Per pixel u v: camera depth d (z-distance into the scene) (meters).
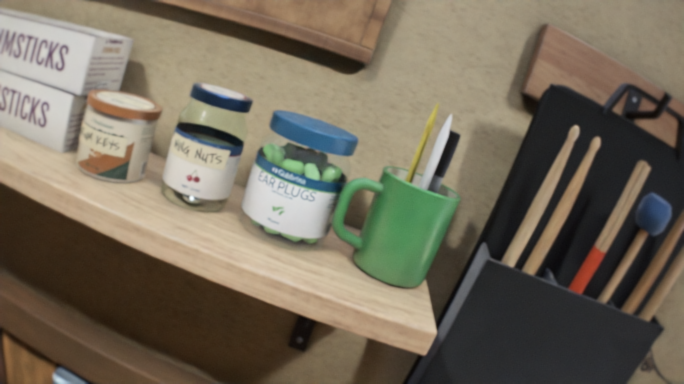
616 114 0.451
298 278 0.396
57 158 0.433
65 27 0.431
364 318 0.388
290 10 0.507
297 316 0.618
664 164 0.455
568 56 0.490
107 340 0.635
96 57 0.442
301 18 0.508
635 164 0.462
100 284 0.630
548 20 0.503
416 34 0.520
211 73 0.546
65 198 0.380
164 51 0.541
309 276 0.407
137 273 0.620
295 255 0.439
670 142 0.503
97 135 0.413
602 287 0.509
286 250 0.442
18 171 0.377
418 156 0.456
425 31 0.519
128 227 0.382
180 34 0.535
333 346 0.626
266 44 0.534
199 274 0.388
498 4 0.504
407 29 0.520
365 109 0.546
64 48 0.424
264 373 0.645
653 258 0.452
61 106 0.438
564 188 0.483
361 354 0.627
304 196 0.429
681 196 0.461
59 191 0.379
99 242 0.613
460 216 0.571
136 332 0.646
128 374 0.610
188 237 0.391
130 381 0.613
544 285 0.470
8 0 0.528
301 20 0.509
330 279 0.417
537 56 0.494
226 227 0.441
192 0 0.504
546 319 0.483
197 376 0.652
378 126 0.550
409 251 0.436
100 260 0.620
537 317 0.484
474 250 0.521
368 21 0.505
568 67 0.493
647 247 0.486
